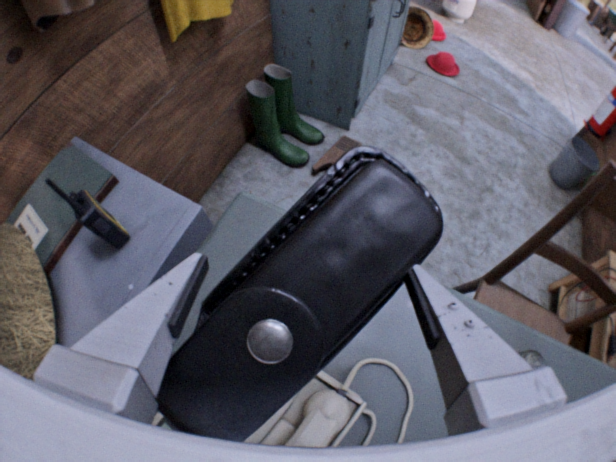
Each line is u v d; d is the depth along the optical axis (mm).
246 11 931
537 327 626
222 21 858
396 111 1580
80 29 442
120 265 419
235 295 79
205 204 1295
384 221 86
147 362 56
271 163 1396
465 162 1435
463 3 2013
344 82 1234
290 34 1124
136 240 439
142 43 631
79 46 466
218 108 1112
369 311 85
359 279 84
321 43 1103
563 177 1328
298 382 76
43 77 422
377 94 1641
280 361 76
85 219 335
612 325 635
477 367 57
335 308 83
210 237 414
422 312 80
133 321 64
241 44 1021
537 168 1451
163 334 66
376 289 85
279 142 1329
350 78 1200
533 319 636
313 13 987
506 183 1388
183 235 450
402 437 295
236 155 1417
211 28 833
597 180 346
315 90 1355
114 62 585
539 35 2457
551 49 2312
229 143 1317
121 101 675
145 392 52
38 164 510
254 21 1008
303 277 84
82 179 463
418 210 88
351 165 108
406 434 301
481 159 1451
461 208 1310
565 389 307
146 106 771
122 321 63
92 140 644
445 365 65
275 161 1401
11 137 410
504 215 1301
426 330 75
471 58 1934
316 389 300
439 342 70
